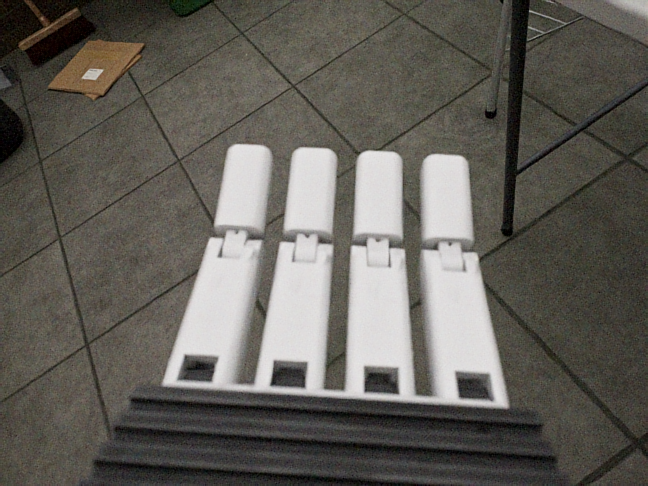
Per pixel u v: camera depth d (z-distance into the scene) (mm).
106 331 1369
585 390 945
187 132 1731
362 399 92
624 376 938
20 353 1420
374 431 85
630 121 1227
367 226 143
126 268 1473
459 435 84
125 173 1713
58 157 1886
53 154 1907
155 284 1406
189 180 1596
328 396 92
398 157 154
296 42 1822
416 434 84
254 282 134
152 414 86
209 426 84
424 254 141
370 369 114
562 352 993
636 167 1157
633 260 1046
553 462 82
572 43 1419
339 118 1541
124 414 86
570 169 1206
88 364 1327
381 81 1573
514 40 707
